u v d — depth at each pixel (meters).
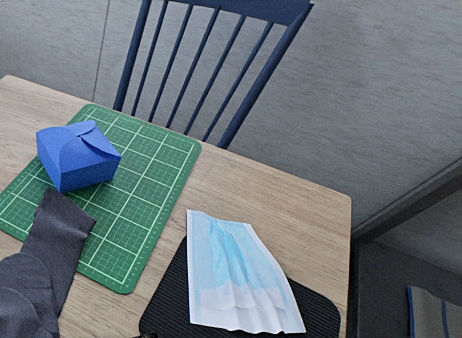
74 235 0.395
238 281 0.367
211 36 0.907
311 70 0.829
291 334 0.335
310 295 0.361
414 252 1.003
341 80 0.807
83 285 0.378
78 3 1.052
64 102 0.602
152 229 0.422
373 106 0.806
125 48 1.076
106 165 0.440
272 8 0.669
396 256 0.979
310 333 0.335
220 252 0.389
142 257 0.396
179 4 0.894
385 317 0.861
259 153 1.074
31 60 1.333
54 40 1.204
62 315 0.356
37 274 0.382
